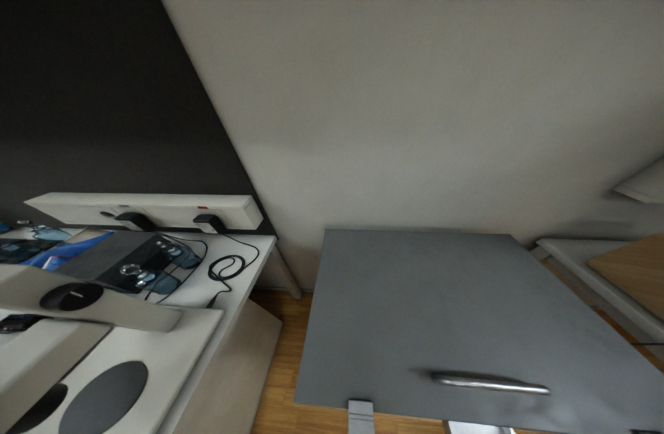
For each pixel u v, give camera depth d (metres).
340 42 0.234
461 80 0.256
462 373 0.231
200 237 0.608
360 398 0.215
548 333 0.265
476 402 0.209
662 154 0.315
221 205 0.423
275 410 0.700
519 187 0.391
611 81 0.245
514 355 0.245
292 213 0.520
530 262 0.371
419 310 0.298
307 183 0.427
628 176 0.352
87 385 0.286
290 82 0.272
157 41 0.241
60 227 0.677
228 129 0.337
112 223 0.520
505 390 0.196
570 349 0.248
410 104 0.283
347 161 0.372
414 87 0.266
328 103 0.291
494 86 0.258
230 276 0.471
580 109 0.272
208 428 0.439
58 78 0.285
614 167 0.340
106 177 0.451
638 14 0.199
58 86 0.294
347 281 0.347
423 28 0.219
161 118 0.323
